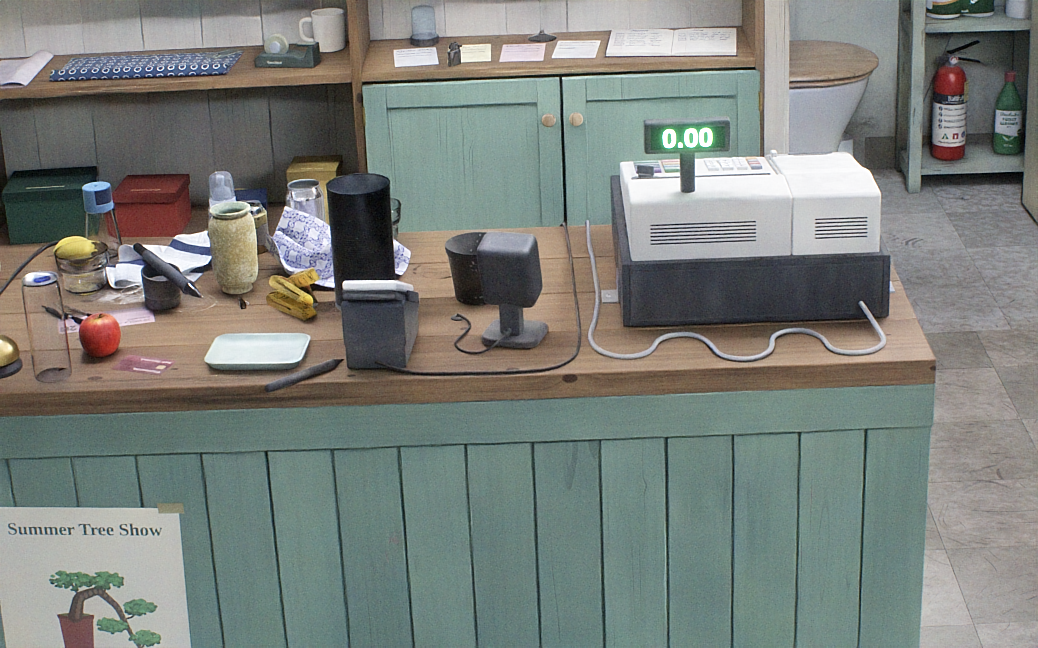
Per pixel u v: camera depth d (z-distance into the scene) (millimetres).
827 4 6322
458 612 3081
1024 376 5001
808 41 6288
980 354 5137
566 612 3080
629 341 3013
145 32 4786
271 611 3082
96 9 4764
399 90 4513
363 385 2923
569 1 4757
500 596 3070
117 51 4804
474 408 2937
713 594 3068
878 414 2939
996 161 6306
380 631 3094
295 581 3061
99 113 4863
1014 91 6297
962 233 5951
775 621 3086
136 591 3068
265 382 2928
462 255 3128
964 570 4134
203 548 3040
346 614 3090
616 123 4548
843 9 6328
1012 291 5518
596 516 3017
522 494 3003
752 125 4542
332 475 2992
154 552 3042
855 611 3080
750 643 3102
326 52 4703
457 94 4517
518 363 2955
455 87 4510
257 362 2953
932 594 4052
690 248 3022
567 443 2970
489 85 4509
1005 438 4688
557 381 2919
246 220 3212
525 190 4609
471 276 3145
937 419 4799
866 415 2940
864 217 3001
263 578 3059
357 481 2995
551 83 4506
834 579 3058
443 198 4617
